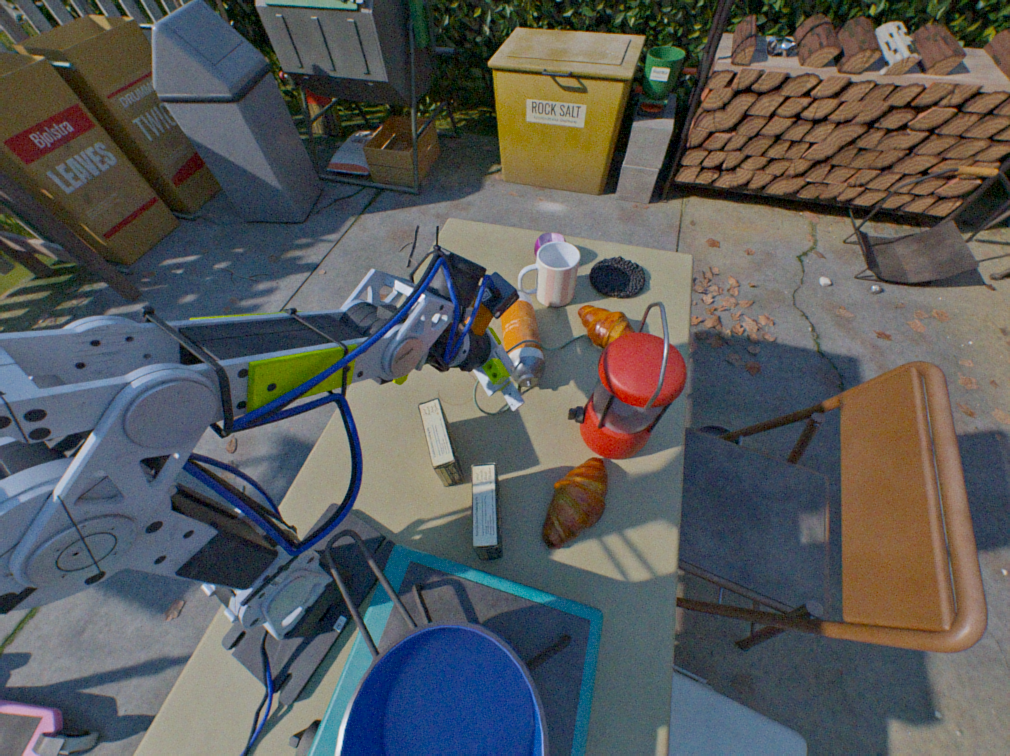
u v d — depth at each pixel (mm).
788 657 1045
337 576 343
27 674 1088
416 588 425
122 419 188
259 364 239
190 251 2067
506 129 2039
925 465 520
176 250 2076
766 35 1873
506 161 2190
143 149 1942
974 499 1244
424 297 351
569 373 698
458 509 577
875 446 602
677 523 555
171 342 247
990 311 1649
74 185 1735
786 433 1385
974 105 1479
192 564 271
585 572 525
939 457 509
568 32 1951
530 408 663
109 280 1761
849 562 559
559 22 2067
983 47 1580
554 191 2235
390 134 2406
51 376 212
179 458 222
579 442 626
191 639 1119
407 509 579
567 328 755
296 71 1936
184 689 473
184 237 2134
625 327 696
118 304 1871
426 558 473
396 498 589
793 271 1820
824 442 1365
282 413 271
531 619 433
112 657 1102
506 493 587
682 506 823
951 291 1717
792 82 1583
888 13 1697
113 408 184
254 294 1873
